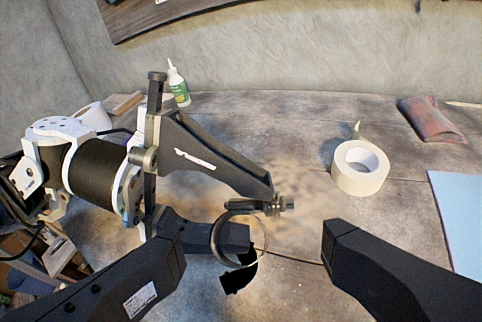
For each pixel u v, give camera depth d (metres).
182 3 0.472
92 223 0.299
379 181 0.201
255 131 0.418
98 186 0.111
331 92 0.474
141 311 0.055
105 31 0.705
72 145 0.121
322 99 0.456
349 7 0.328
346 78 0.438
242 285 0.166
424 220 0.155
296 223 0.228
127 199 0.113
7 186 0.112
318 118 0.398
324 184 0.263
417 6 0.239
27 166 0.107
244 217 0.258
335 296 0.139
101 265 0.225
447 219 0.135
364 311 0.114
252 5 0.430
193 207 0.292
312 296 0.148
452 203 0.145
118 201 0.113
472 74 0.228
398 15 0.277
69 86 1.025
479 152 0.171
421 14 0.243
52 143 0.116
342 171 0.233
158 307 0.170
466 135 0.209
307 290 0.156
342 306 0.128
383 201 0.205
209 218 0.269
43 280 0.622
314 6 0.366
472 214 0.118
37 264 0.703
